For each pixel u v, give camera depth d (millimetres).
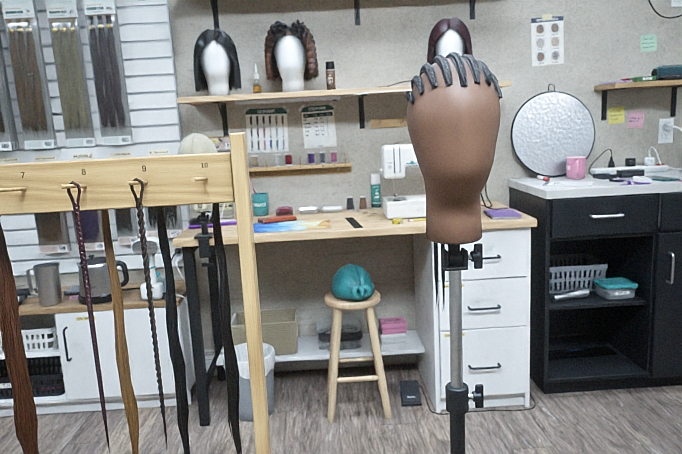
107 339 2464
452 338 987
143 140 2642
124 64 2580
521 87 2674
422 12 2600
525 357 2348
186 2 2560
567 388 2504
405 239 2785
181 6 2563
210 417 2412
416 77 897
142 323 2457
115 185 919
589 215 2286
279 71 2441
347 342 2649
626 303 2412
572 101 2676
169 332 1030
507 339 2332
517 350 2341
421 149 895
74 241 2724
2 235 992
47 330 2490
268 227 2335
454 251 958
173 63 2584
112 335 2462
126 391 1046
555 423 2268
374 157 2710
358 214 2556
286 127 2670
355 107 2666
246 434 2307
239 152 907
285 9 2579
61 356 2471
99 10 2485
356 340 2660
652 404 2373
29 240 2707
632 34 2647
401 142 2701
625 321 2596
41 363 2812
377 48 2622
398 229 2213
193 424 2406
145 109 2626
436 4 2596
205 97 2393
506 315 2313
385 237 2780
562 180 2565
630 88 2640
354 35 2608
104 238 997
